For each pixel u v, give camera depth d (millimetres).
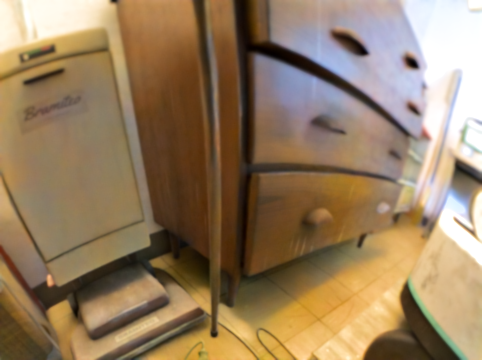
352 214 429
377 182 368
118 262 705
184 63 160
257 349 507
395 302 557
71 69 127
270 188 277
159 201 543
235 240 371
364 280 630
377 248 766
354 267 675
